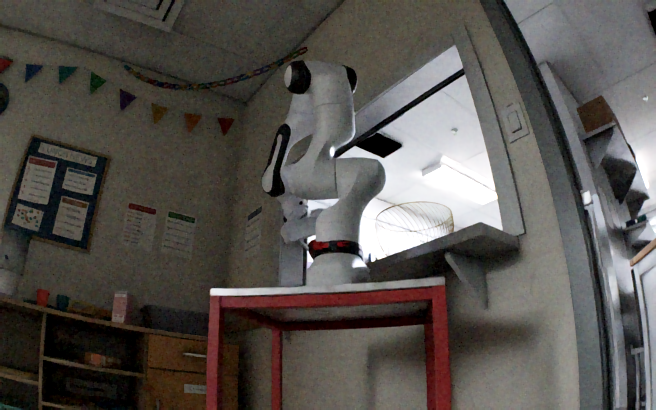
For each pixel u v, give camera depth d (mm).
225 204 2645
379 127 1776
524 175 966
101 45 2273
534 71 1015
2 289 1372
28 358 1493
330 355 1443
